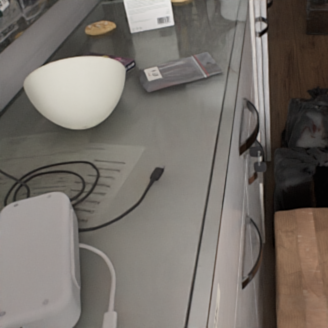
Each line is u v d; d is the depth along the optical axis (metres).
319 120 1.671
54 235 0.422
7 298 0.370
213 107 0.648
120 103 0.710
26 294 0.370
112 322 0.369
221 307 0.458
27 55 0.891
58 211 0.449
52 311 0.355
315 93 2.032
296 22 3.311
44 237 0.422
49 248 0.409
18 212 0.459
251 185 0.979
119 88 0.614
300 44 3.002
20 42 0.867
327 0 2.877
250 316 0.869
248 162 0.898
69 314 0.367
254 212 1.071
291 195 1.449
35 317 0.354
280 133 2.231
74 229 0.436
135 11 0.898
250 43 1.045
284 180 1.447
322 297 1.089
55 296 0.363
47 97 0.579
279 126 2.281
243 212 0.753
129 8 0.894
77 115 0.590
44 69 0.564
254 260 1.034
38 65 0.931
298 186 1.441
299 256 1.199
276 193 1.468
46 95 0.578
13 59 0.843
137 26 0.917
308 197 1.461
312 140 1.670
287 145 1.892
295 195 1.450
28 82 0.586
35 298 0.365
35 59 0.920
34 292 0.370
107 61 0.583
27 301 0.364
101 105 0.595
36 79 0.574
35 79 0.575
